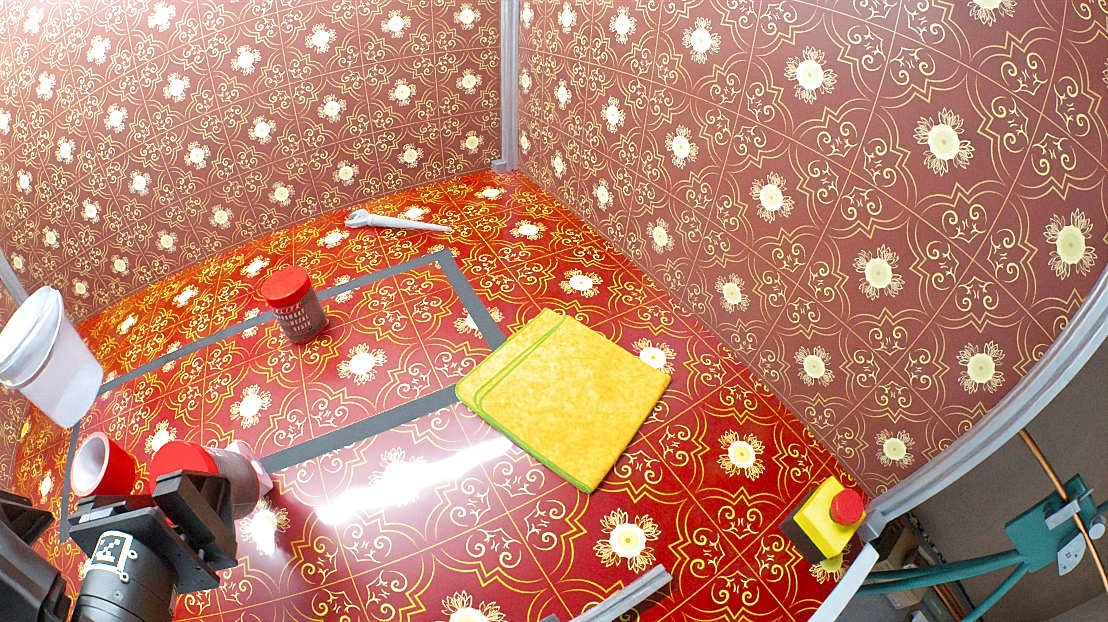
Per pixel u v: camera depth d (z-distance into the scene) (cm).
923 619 62.1
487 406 45.2
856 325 34.1
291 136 63.4
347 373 48.5
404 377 48.7
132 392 40.5
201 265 65.3
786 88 31.8
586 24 53.4
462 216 77.7
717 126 42.0
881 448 33.2
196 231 61.6
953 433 24.1
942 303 24.1
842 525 28.9
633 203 62.1
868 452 35.1
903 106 21.6
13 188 22.9
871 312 31.9
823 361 39.3
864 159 27.5
